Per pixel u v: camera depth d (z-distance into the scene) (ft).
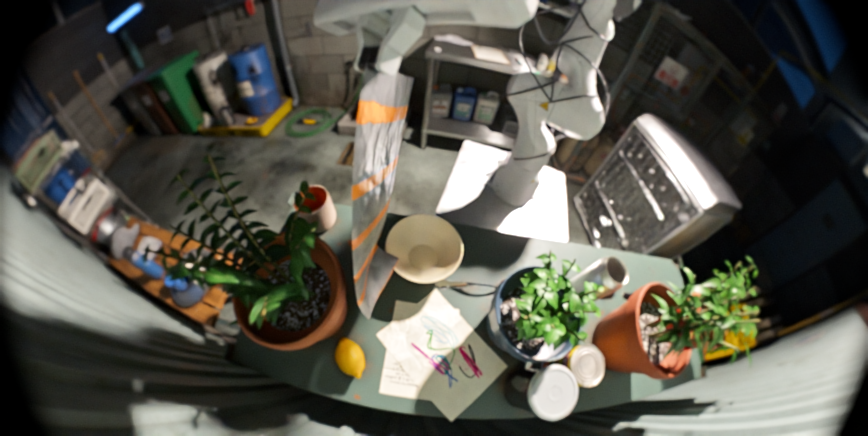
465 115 6.155
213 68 4.655
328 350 1.219
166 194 4.513
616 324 1.183
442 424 1.661
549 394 0.885
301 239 0.673
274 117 6.278
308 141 6.210
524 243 1.814
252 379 1.504
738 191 6.281
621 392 1.190
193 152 5.570
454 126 6.079
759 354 1.687
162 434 0.276
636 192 3.888
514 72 4.208
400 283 1.521
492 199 2.423
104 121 3.812
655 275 1.794
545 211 2.434
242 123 5.935
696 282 5.123
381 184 0.828
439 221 1.612
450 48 4.396
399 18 0.391
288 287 0.705
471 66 5.884
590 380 0.978
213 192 4.814
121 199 4.031
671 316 0.830
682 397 1.425
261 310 0.497
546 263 1.094
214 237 0.683
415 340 1.328
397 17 0.393
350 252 1.593
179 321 2.265
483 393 1.189
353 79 6.480
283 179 5.322
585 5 1.120
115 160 4.908
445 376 1.227
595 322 1.495
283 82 6.458
